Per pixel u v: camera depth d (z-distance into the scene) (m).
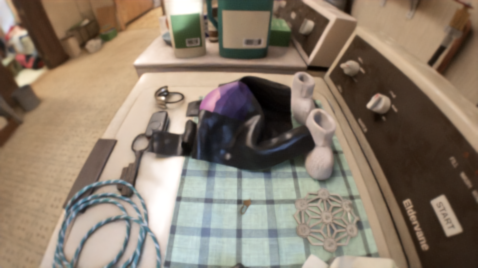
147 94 0.403
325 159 0.245
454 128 0.171
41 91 2.017
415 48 0.385
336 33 0.473
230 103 0.267
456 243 0.135
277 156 0.262
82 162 1.287
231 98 0.267
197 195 0.244
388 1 0.457
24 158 1.251
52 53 2.372
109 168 0.266
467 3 0.202
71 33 2.774
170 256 0.186
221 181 0.260
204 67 0.572
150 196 0.239
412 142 0.230
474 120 0.156
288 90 0.297
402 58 0.269
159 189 0.248
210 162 0.279
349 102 0.389
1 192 0.991
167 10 0.464
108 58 2.624
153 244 0.195
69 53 2.683
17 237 0.800
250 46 0.540
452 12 0.264
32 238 0.823
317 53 0.524
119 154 0.286
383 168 0.272
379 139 0.293
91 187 0.235
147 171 0.267
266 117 0.350
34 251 0.772
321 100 0.400
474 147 0.144
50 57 2.348
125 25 3.838
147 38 3.177
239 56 0.563
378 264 0.155
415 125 0.229
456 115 0.171
